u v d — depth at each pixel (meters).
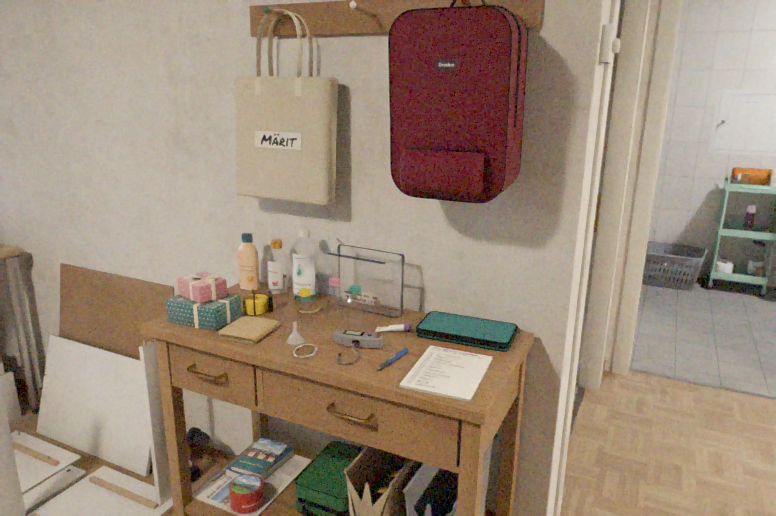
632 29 2.290
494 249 1.480
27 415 2.450
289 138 1.555
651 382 2.808
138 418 2.100
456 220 1.506
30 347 2.390
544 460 1.565
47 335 2.449
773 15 3.833
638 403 2.617
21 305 2.332
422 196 1.325
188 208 1.913
